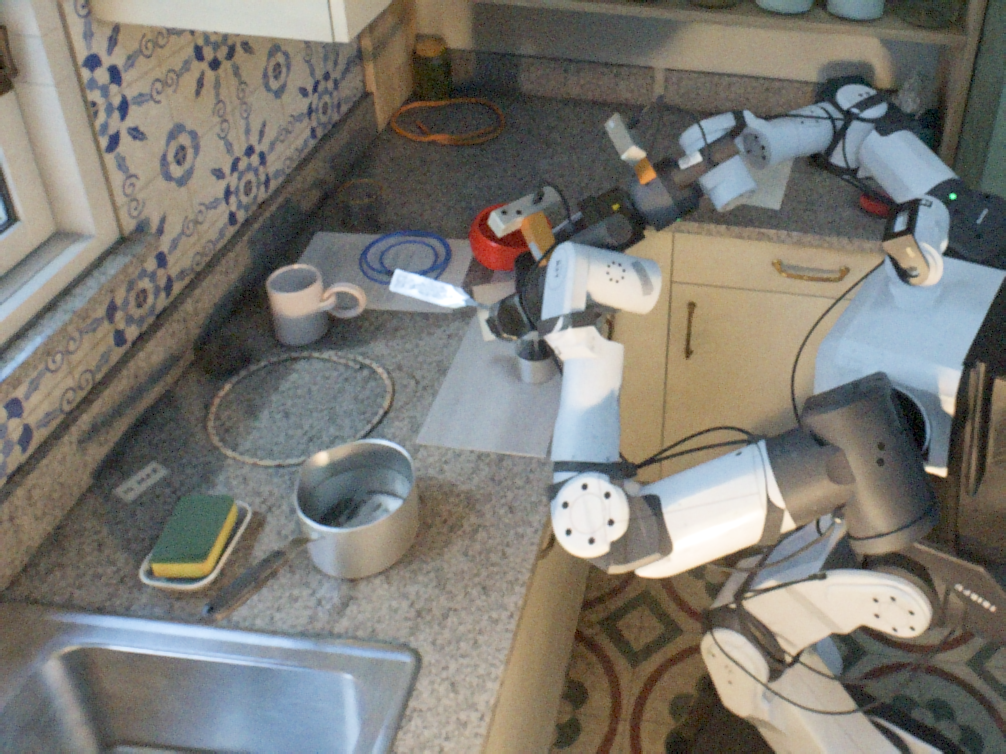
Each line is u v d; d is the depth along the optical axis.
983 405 1.002
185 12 1.206
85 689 1.105
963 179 1.966
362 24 1.246
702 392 2.167
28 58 1.161
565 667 1.876
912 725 1.795
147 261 1.384
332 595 1.157
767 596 1.432
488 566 1.206
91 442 1.266
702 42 2.259
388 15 2.116
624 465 1.038
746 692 1.467
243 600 1.030
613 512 0.958
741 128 1.385
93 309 1.225
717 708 1.777
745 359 2.113
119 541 1.202
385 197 1.913
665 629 2.112
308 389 1.448
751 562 1.556
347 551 1.145
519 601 1.167
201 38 1.465
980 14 1.904
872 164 1.455
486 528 1.254
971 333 1.096
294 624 1.122
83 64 1.215
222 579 1.166
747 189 1.324
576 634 2.088
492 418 1.418
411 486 1.188
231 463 1.318
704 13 1.951
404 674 1.076
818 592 1.328
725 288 2.027
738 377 2.139
